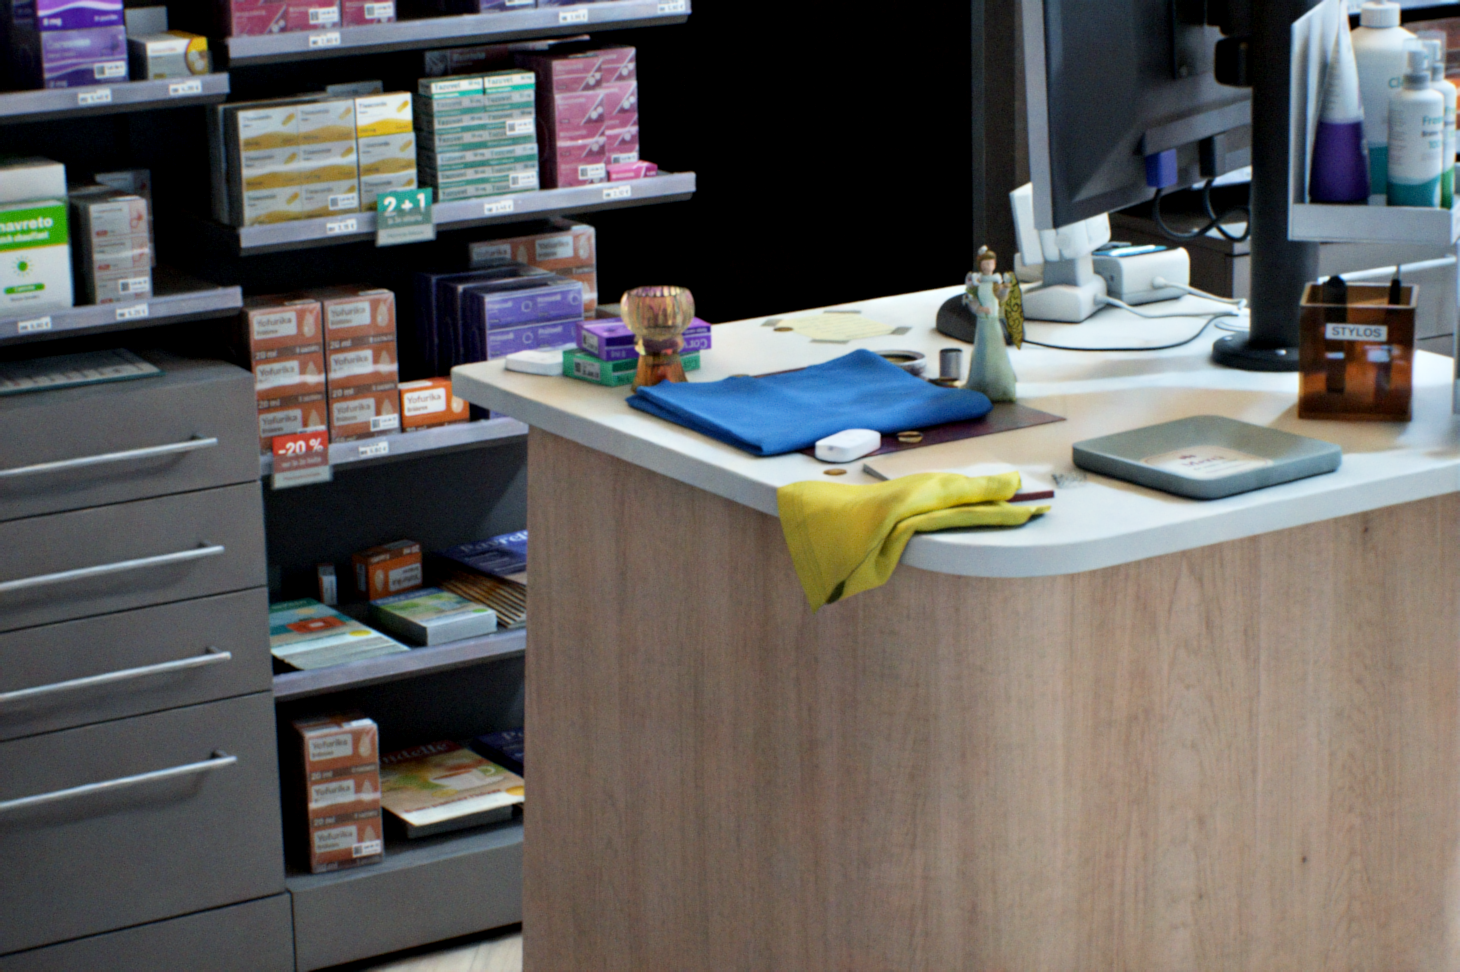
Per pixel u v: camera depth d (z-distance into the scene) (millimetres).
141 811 4259
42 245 4111
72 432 4113
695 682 2920
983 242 5359
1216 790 2841
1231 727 2837
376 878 4444
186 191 4518
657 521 2930
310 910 4406
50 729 4176
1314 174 2849
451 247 4702
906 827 2733
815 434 2836
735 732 2879
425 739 4913
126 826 4253
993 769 2717
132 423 4149
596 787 3091
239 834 4333
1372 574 2889
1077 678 2736
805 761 2797
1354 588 2881
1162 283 3337
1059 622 2715
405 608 4576
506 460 4886
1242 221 5072
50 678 4163
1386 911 2977
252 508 4251
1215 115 3169
